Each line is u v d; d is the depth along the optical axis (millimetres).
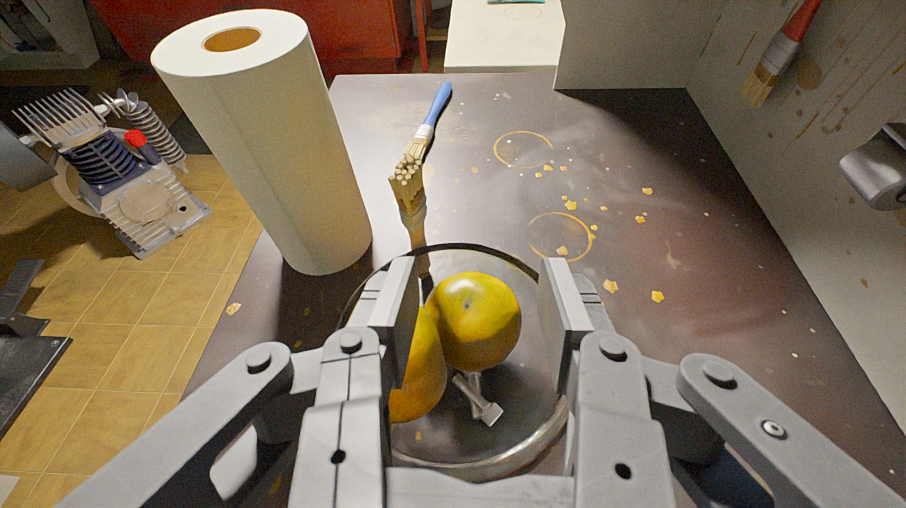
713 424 67
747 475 74
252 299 391
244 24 274
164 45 257
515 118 572
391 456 80
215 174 1916
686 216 436
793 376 321
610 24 534
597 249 412
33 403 1231
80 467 1108
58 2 2509
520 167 502
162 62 242
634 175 483
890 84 304
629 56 568
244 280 406
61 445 1148
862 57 326
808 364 326
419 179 223
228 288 1479
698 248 407
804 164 381
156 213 1542
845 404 305
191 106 248
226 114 248
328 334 363
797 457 57
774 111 421
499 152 523
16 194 1883
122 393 1238
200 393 72
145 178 1461
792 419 63
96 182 1392
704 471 75
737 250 404
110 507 54
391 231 441
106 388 1251
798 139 389
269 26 270
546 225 437
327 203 338
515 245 421
